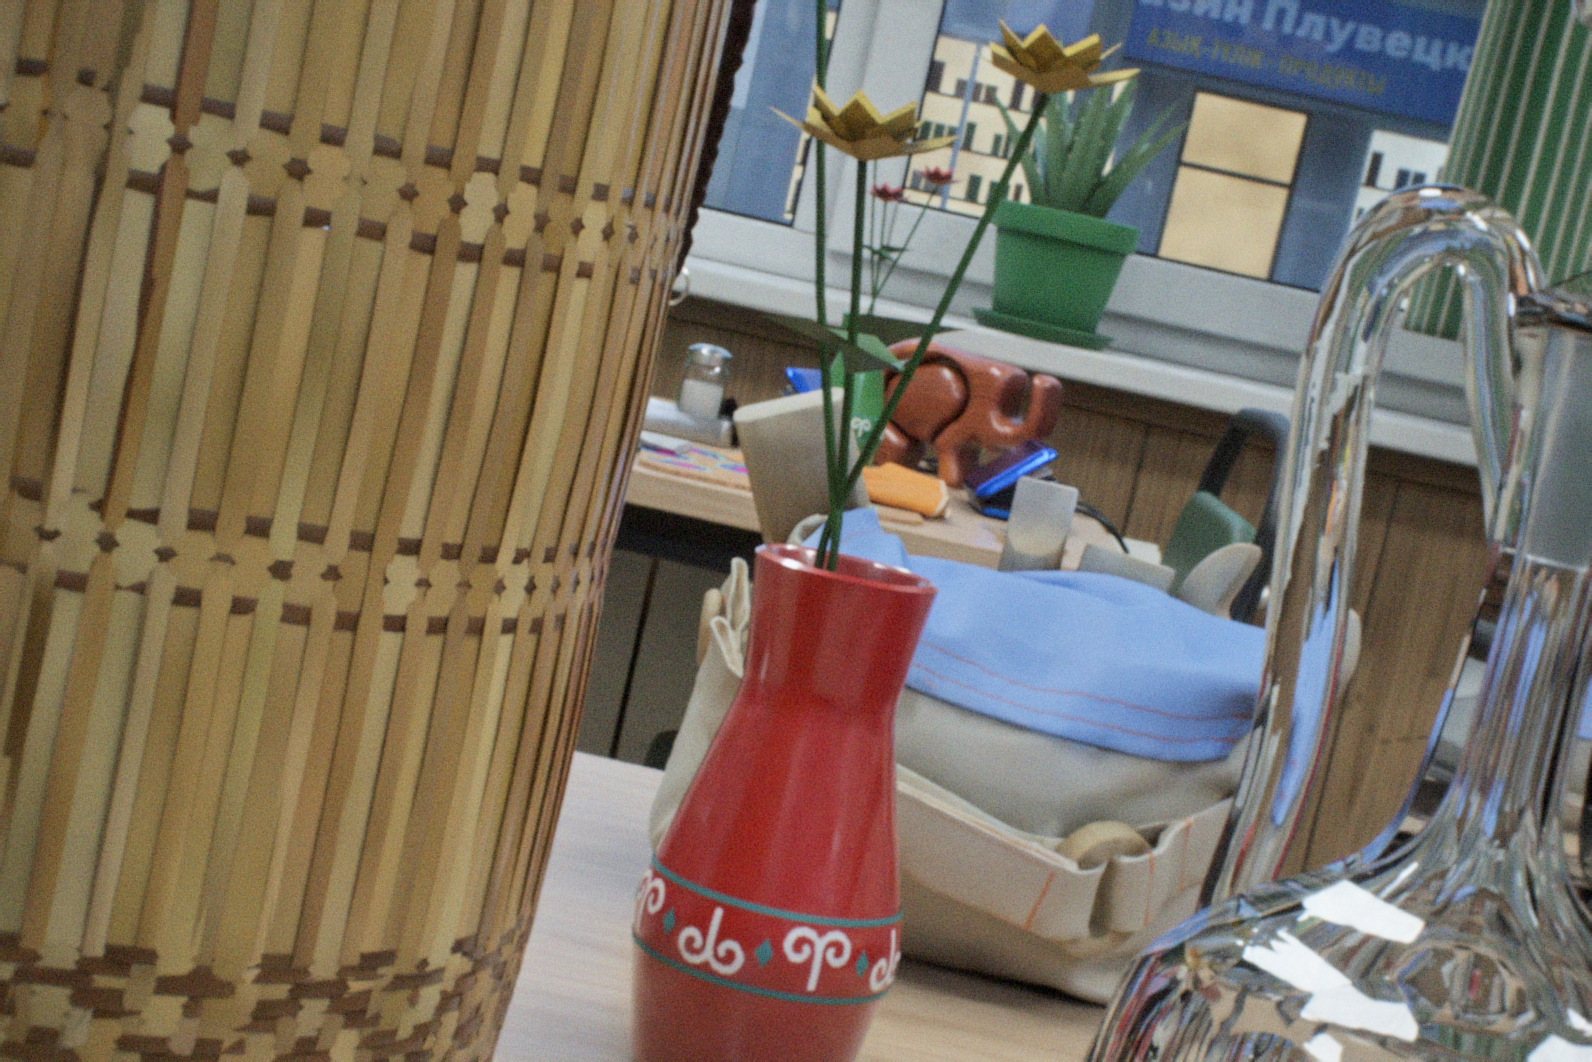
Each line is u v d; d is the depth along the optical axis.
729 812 0.696
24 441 0.428
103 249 0.424
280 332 0.433
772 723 0.697
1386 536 2.929
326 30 0.426
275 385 0.434
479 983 0.498
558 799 0.515
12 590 0.432
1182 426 2.920
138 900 0.444
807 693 0.695
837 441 0.899
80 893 0.441
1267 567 2.249
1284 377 3.042
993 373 2.488
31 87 0.421
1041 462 2.310
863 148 0.637
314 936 0.460
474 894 0.487
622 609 2.843
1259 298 3.012
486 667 0.472
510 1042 0.715
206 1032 0.454
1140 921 0.845
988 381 2.489
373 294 0.439
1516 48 2.795
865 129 0.639
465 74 0.439
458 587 0.464
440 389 0.450
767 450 0.900
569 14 0.449
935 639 0.851
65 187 0.423
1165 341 3.042
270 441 0.436
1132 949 0.867
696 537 2.147
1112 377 2.824
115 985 0.446
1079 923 0.837
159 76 0.422
